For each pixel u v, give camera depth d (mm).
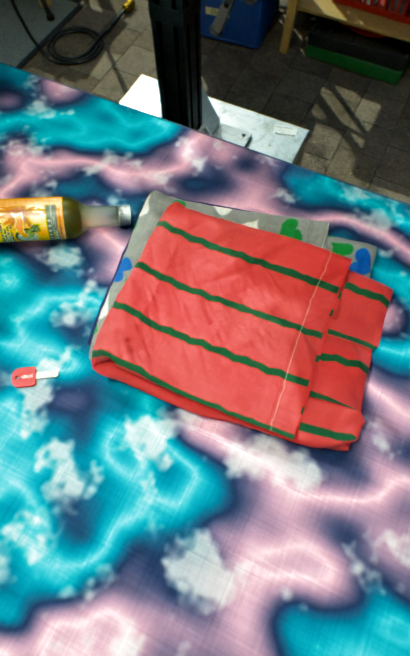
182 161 683
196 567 453
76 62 1843
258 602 440
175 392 499
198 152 691
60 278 596
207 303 561
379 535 466
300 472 492
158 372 505
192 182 666
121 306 531
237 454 500
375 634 429
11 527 469
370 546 461
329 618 435
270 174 672
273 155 1016
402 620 434
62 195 656
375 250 584
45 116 723
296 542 463
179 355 523
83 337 561
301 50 1896
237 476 491
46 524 470
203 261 581
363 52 1761
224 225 585
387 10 1682
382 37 1765
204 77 1825
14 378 534
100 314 552
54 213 575
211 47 1904
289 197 654
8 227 566
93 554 458
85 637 428
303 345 533
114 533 467
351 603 440
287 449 503
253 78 1823
